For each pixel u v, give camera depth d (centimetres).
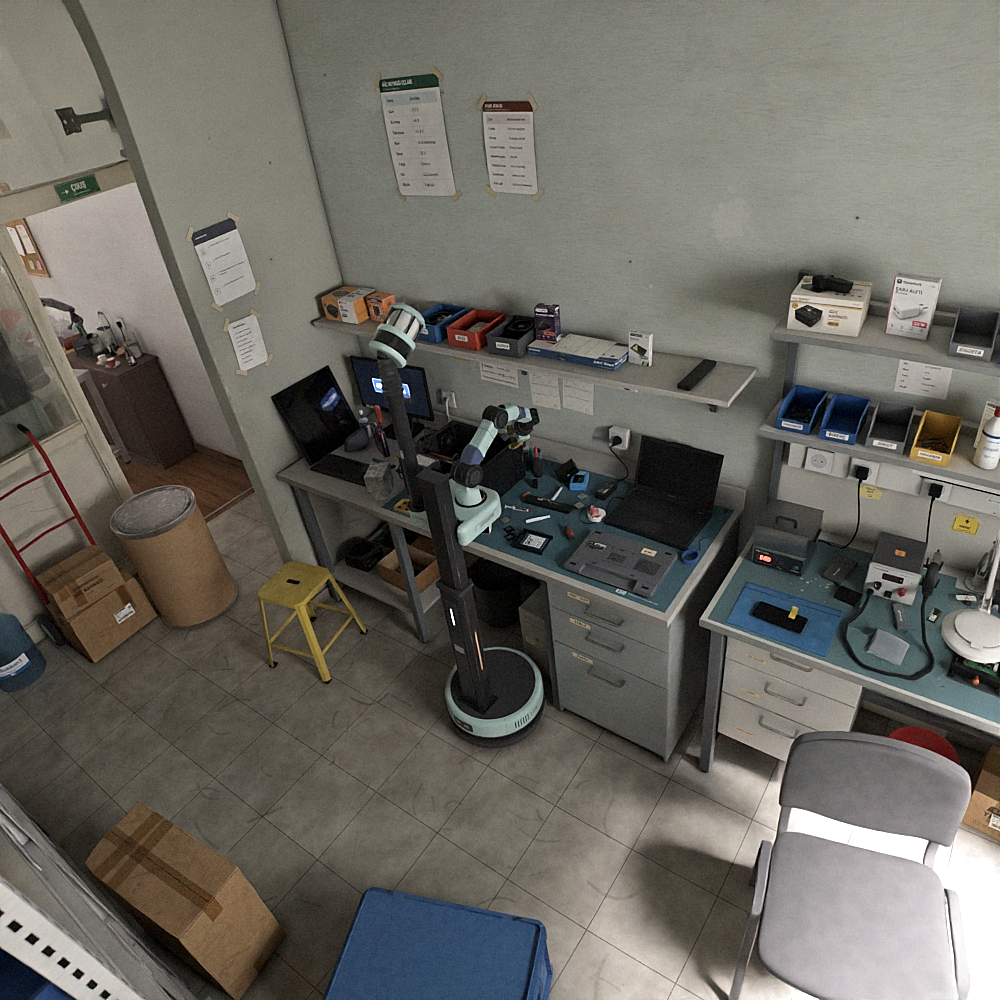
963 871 230.0
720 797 264.5
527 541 263.1
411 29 238.3
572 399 288.6
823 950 177.2
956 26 158.3
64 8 339.8
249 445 313.0
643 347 241.6
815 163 190.6
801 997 207.0
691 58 193.6
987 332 180.2
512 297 278.1
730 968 216.6
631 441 282.9
